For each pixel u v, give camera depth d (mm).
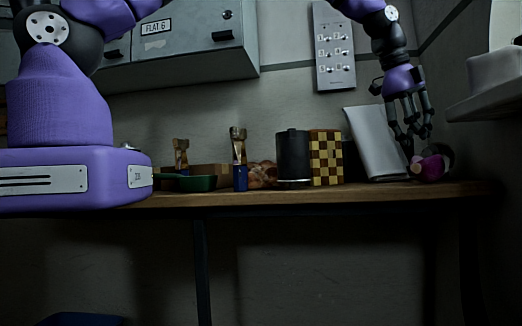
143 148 1042
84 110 374
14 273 1146
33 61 356
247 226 962
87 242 1080
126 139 1056
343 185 682
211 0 739
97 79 886
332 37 903
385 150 730
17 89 345
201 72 889
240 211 630
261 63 967
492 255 546
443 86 722
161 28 761
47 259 1119
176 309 1003
